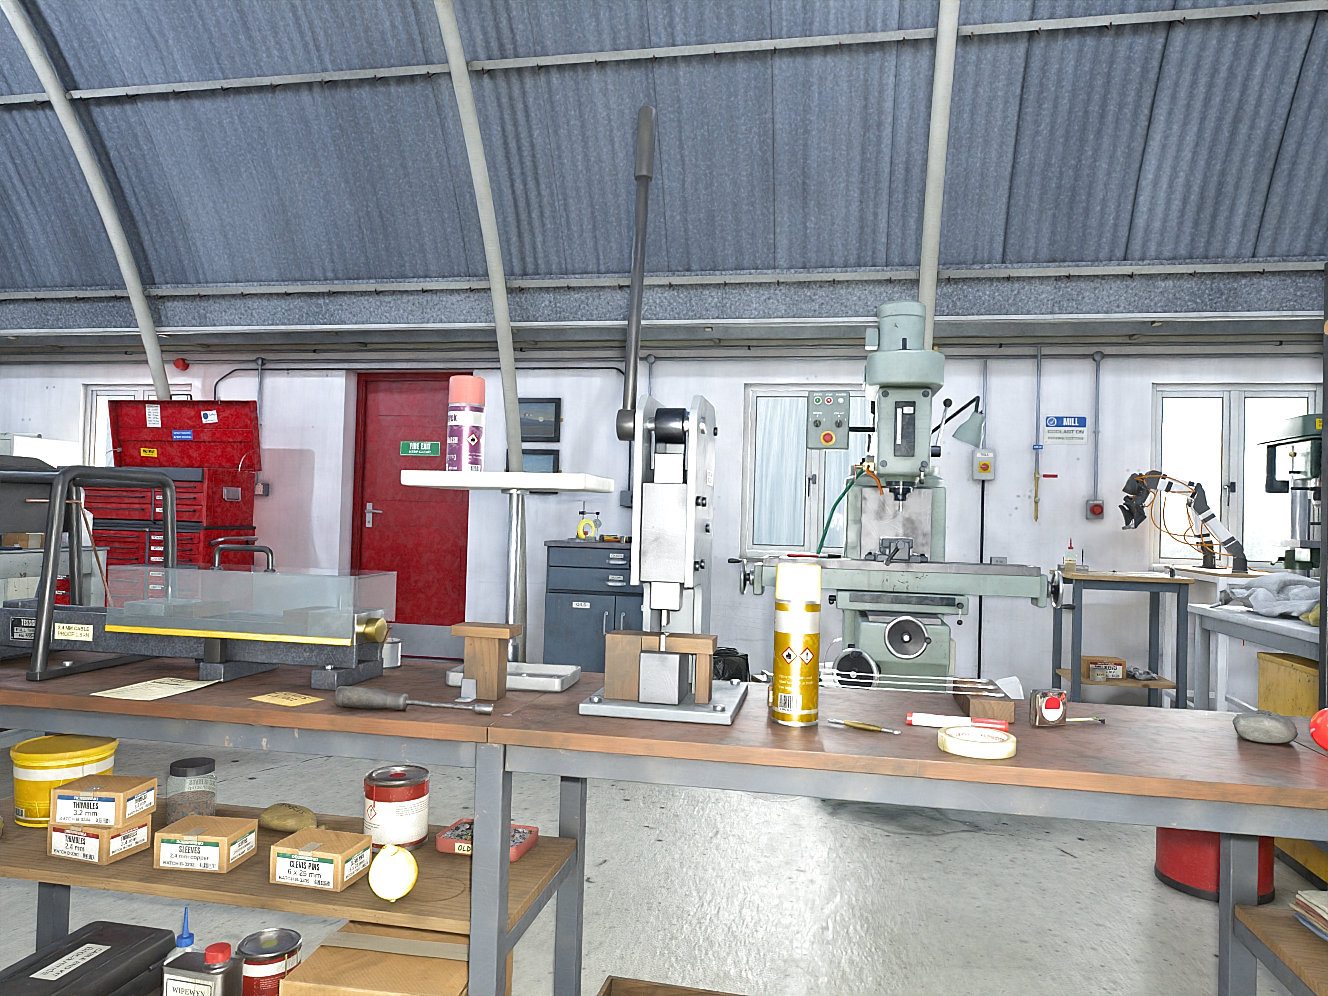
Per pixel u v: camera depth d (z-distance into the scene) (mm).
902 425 3511
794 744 1133
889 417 3533
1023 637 5242
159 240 5593
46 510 1667
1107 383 5190
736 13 4331
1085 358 5187
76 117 5236
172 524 1671
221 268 5601
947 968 2051
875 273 4824
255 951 1543
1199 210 4480
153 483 1665
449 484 1535
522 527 5600
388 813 1470
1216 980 2031
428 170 5067
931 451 3568
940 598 3412
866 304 4953
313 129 5036
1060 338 5224
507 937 1233
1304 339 4983
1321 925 1262
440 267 5340
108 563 5360
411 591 6179
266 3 4661
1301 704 2653
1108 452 5180
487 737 1182
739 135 4670
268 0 4642
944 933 2228
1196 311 4659
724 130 4669
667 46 4476
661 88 4609
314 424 6140
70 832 1408
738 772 1132
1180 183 4434
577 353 5798
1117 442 5172
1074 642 4554
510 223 5133
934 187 4487
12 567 3114
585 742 1155
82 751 1564
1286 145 4275
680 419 1300
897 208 4723
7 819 1577
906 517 3859
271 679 1464
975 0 4147
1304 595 2954
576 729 1180
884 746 1136
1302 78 4120
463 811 3037
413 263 5363
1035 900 2441
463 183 5051
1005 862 2713
